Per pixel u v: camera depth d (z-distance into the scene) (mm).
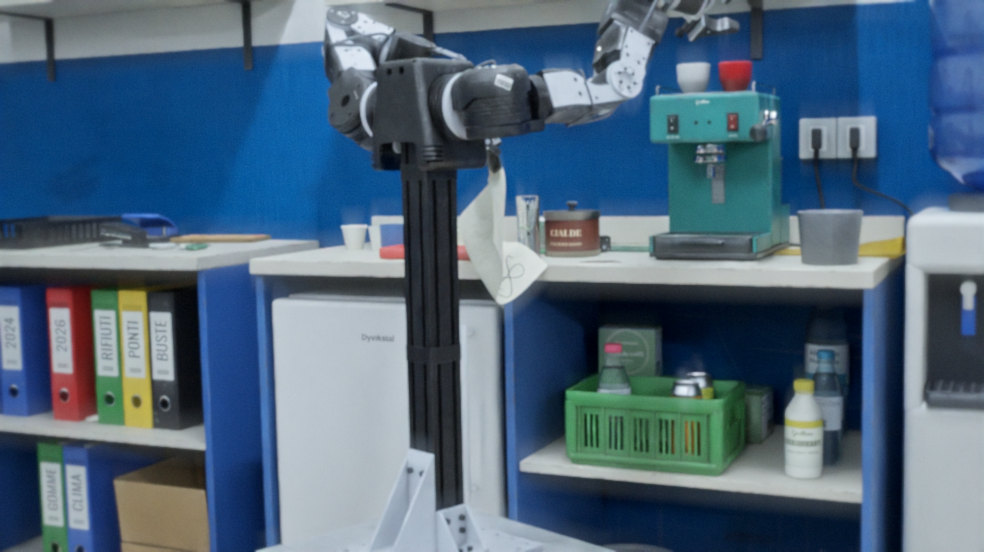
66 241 2959
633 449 2208
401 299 2406
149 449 3079
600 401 2218
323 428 2434
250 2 3021
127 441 2726
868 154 2412
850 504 2538
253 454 2748
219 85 3083
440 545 1850
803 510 2580
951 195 2172
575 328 2555
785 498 2593
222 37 3065
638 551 2553
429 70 1766
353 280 2793
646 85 2629
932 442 2095
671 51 2599
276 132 3027
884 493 2177
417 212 1826
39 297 2968
